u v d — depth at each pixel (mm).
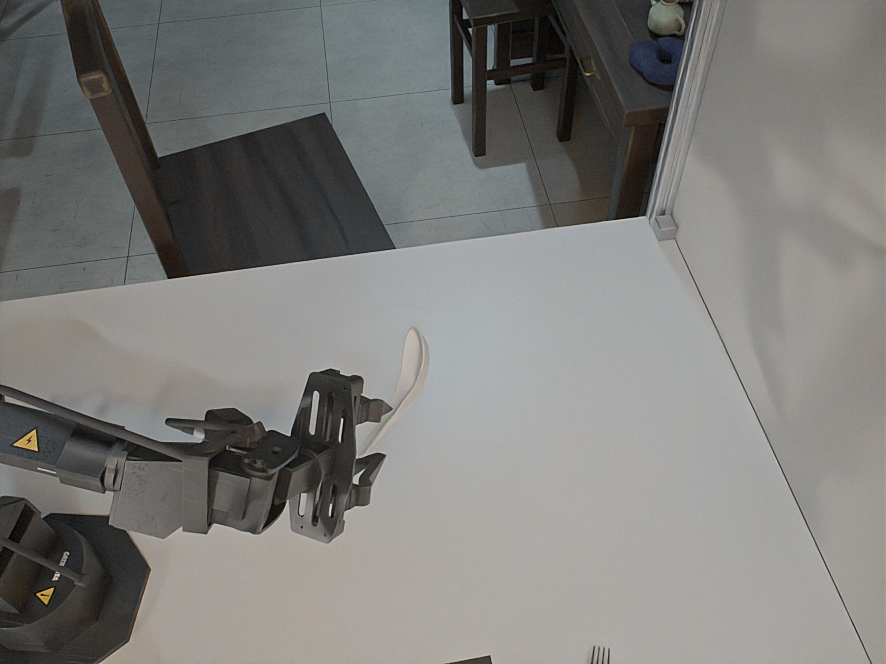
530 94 2676
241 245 1588
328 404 721
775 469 1026
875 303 783
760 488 1010
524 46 2763
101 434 612
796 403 965
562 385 1115
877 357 792
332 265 1267
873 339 794
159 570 970
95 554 944
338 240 1587
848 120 785
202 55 2878
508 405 1098
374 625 921
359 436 1075
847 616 910
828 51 802
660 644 898
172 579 962
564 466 1038
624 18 1495
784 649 891
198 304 1227
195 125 2633
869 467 831
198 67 2833
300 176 1707
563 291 1219
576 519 993
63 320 1216
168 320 1209
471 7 2145
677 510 996
